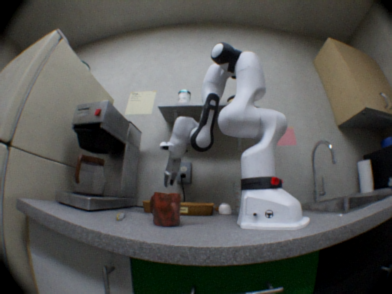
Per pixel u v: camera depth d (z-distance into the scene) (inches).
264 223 14.06
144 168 36.20
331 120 38.65
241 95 19.54
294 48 48.62
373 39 30.13
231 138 37.80
